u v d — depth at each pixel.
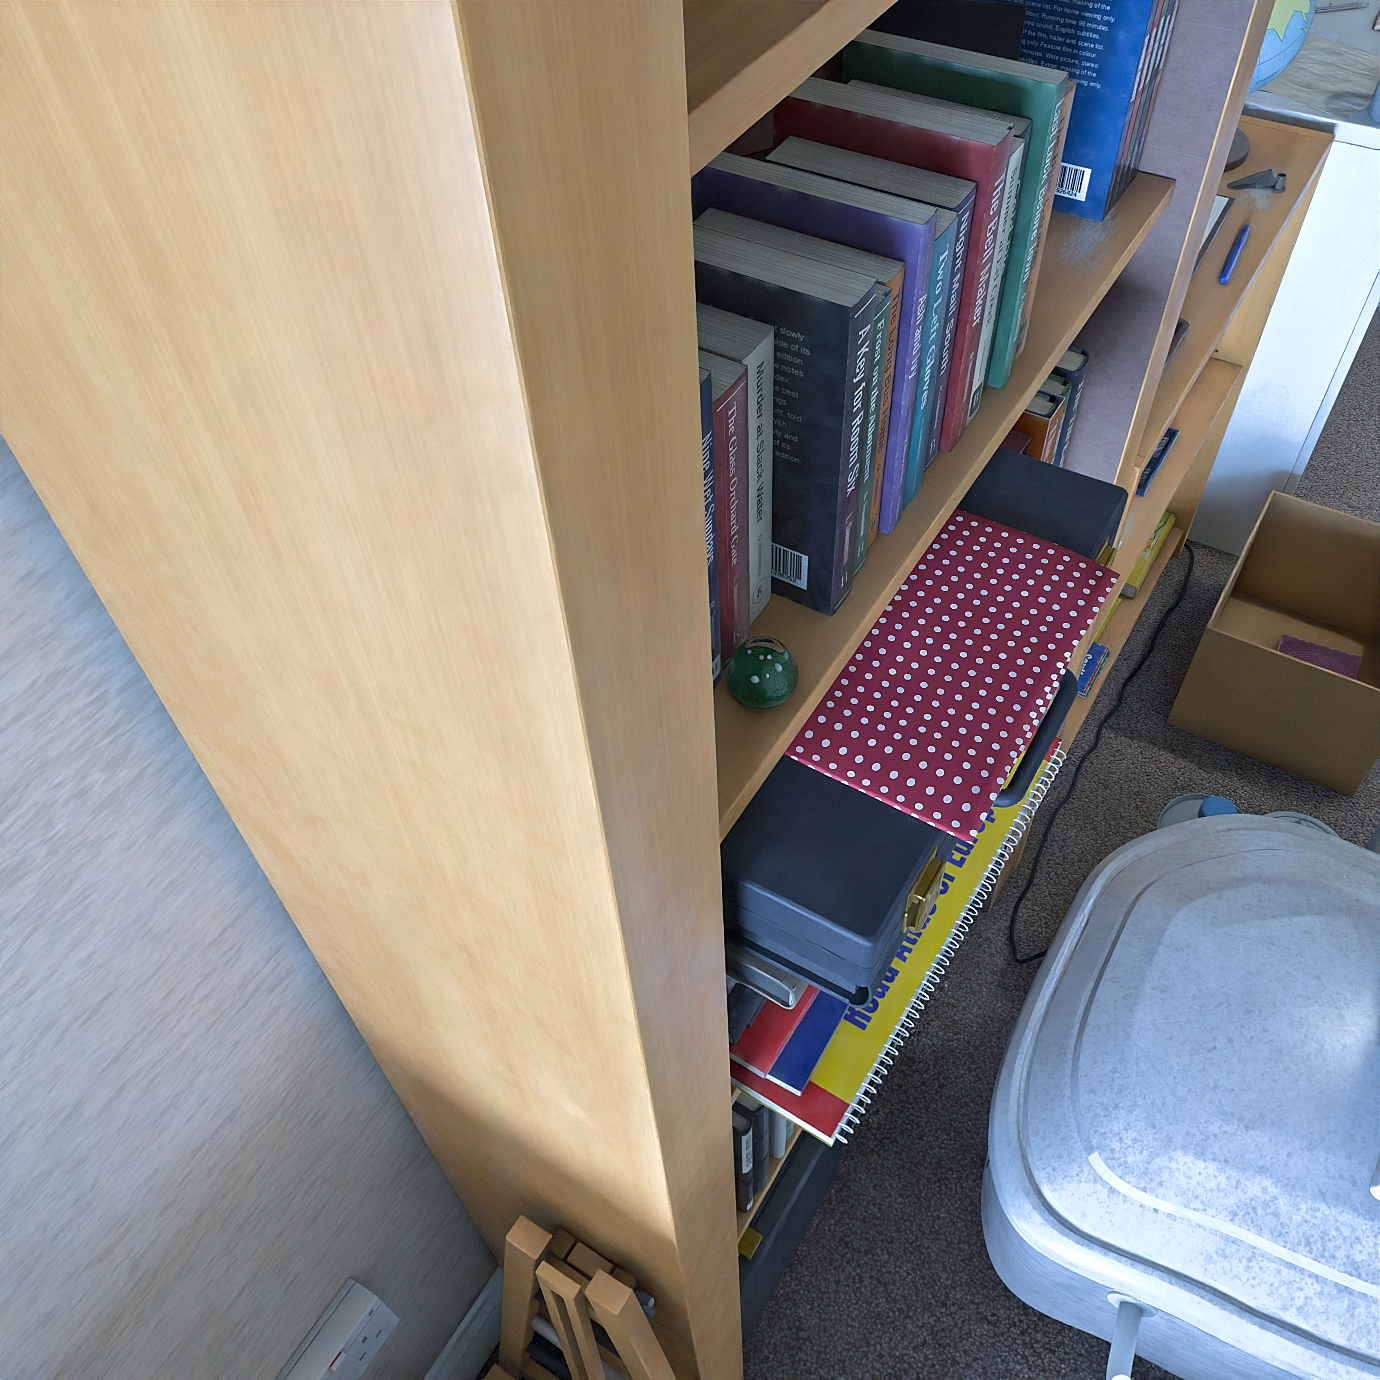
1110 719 2.070
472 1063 0.771
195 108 0.275
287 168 0.272
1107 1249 1.152
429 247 0.264
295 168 0.270
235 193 0.288
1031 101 0.670
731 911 0.663
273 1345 1.025
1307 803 1.948
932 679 0.709
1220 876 1.338
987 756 0.672
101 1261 0.773
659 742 0.437
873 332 0.578
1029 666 0.711
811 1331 1.499
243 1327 0.967
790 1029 0.870
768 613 0.691
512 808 0.453
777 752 0.640
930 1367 1.469
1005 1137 1.225
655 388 0.334
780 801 0.663
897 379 0.645
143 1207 0.789
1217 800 1.542
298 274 0.297
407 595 0.381
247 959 0.780
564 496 0.315
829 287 0.546
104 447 0.429
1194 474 2.159
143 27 0.266
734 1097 0.884
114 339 0.370
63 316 0.378
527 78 0.241
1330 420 2.533
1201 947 1.266
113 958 0.673
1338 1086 1.165
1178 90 0.923
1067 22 0.848
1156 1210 1.143
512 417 0.290
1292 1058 1.184
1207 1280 1.129
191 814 0.682
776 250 0.566
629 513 0.349
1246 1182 1.129
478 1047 0.733
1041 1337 1.484
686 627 0.417
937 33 0.863
